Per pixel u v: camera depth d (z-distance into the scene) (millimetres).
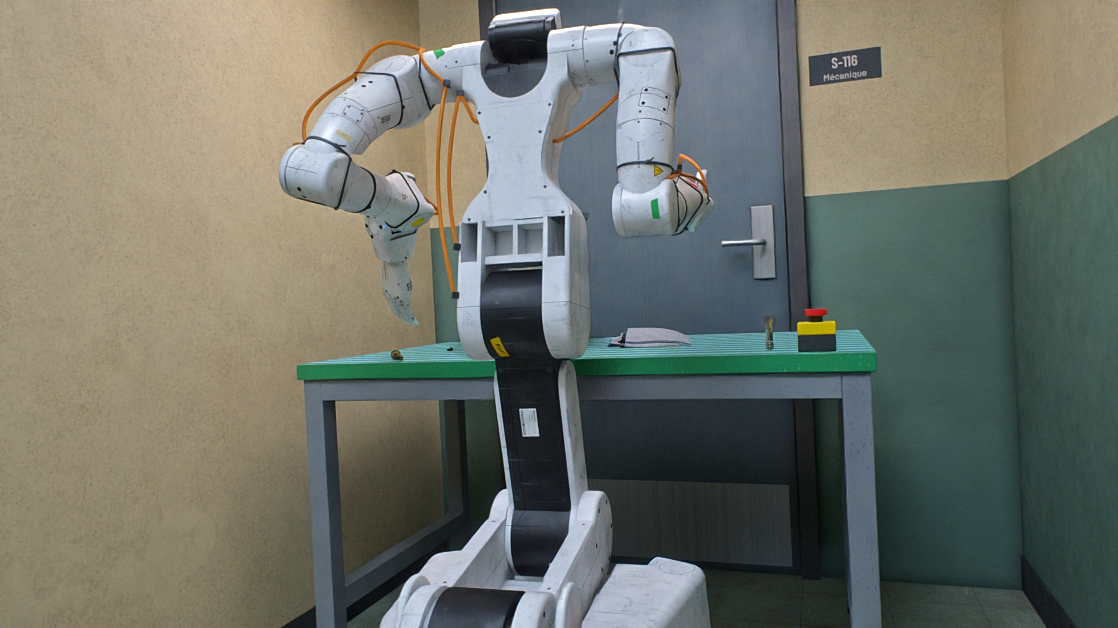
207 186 1750
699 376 1492
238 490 1802
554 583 1149
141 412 1557
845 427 1409
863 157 2272
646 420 2493
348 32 2308
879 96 2254
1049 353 1824
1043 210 1821
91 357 1456
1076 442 1653
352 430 2243
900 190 2242
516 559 1384
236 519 1792
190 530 1663
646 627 1167
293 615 1966
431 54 1404
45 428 1365
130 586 1516
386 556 2035
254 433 1860
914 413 2247
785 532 2361
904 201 2240
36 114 1373
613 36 1302
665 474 2478
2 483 1290
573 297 1280
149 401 1576
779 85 2332
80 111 1456
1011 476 2171
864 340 1679
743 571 2419
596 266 2533
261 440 1882
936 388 2227
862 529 1405
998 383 2175
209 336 1737
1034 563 2045
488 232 1344
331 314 2171
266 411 1903
